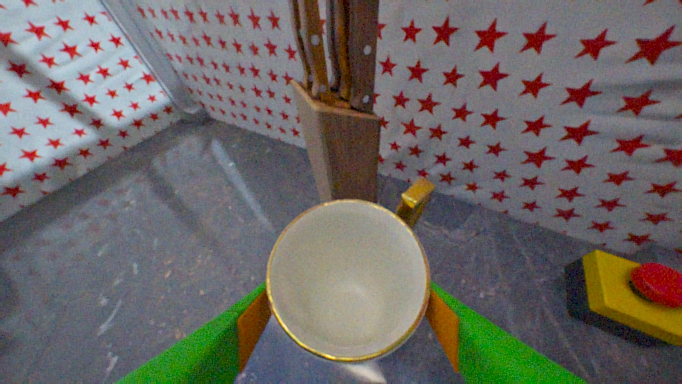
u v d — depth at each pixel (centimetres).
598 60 18.6
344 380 23.0
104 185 45.4
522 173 28.7
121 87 48.6
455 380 22.5
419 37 23.7
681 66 16.7
